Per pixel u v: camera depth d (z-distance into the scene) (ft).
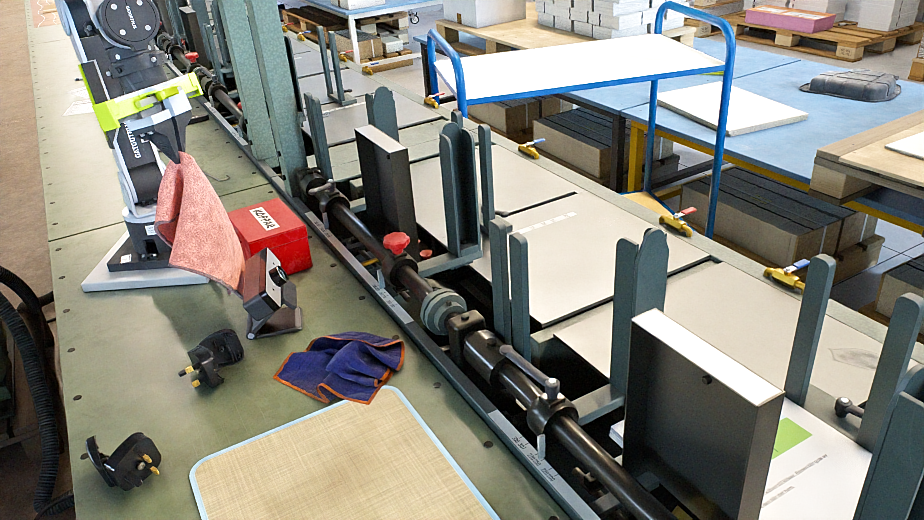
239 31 4.750
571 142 11.137
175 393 2.967
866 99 8.878
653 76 6.718
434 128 5.654
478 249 3.580
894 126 6.811
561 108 13.169
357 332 3.143
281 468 2.541
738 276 3.440
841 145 6.500
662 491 2.528
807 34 17.154
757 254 8.484
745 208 8.570
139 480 2.446
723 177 9.398
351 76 7.226
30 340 6.571
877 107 8.634
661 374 2.165
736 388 1.769
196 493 2.466
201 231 3.068
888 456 1.657
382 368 2.953
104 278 3.769
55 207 4.798
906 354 2.141
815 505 2.189
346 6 17.105
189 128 6.106
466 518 2.290
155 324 3.440
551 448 3.495
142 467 2.504
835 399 2.595
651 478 2.356
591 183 4.512
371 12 17.227
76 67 8.503
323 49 6.354
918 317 2.075
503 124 12.791
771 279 3.396
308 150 6.825
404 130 5.737
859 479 2.264
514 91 6.556
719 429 2.003
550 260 3.704
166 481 2.536
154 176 3.695
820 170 6.498
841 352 2.889
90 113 6.731
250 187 4.860
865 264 8.679
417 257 3.716
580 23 11.144
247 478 2.510
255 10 3.970
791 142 7.864
